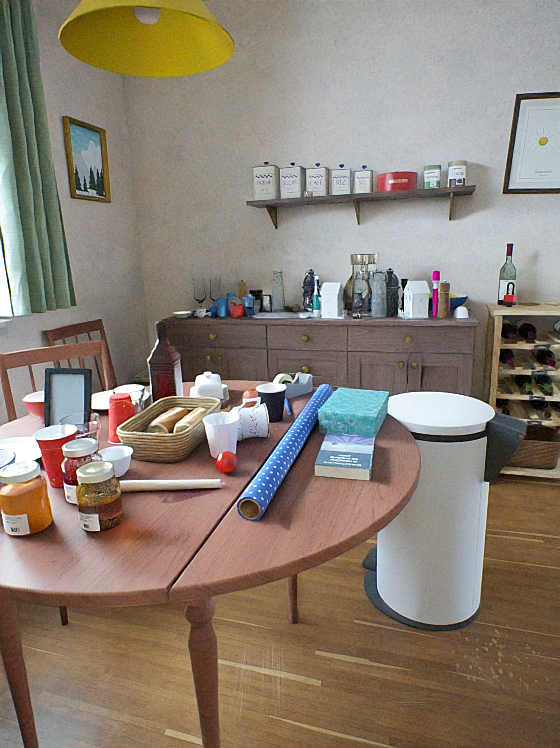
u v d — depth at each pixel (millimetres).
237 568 689
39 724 1273
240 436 1116
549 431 2570
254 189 2618
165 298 3106
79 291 2549
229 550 730
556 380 2559
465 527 1457
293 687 1354
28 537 782
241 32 2586
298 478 954
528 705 1277
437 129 2433
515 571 1799
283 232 2783
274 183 2585
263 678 1386
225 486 929
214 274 2969
